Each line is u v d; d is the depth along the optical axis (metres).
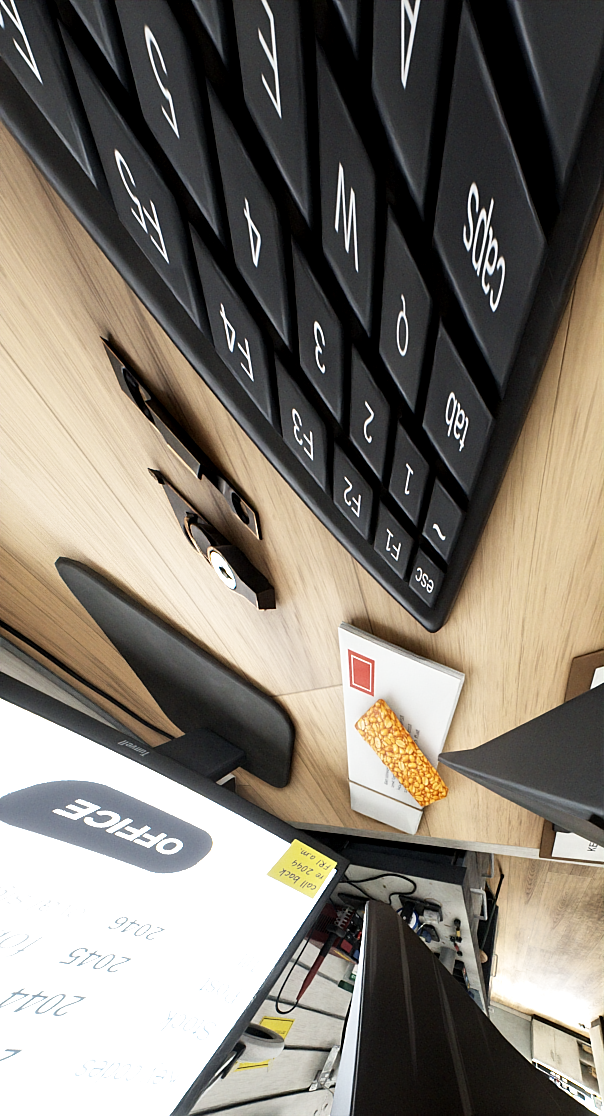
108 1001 0.199
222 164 0.117
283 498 0.171
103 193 0.132
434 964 0.099
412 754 0.239
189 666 0.279
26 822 0.220
